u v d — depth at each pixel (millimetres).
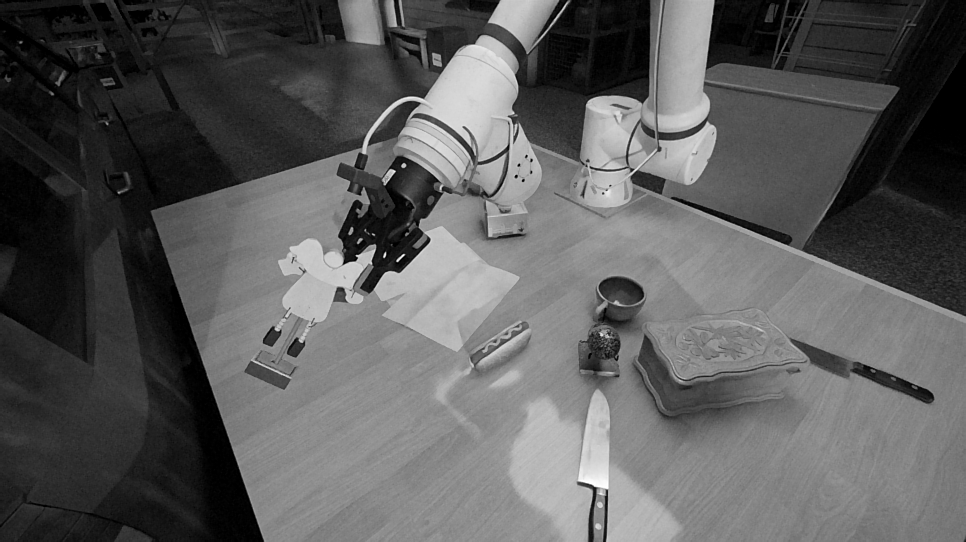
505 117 540
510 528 604
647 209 1284
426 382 809
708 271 1042
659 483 646
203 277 1092
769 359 693
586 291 999
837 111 1843
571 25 5193
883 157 2643
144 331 869
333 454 701
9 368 524
